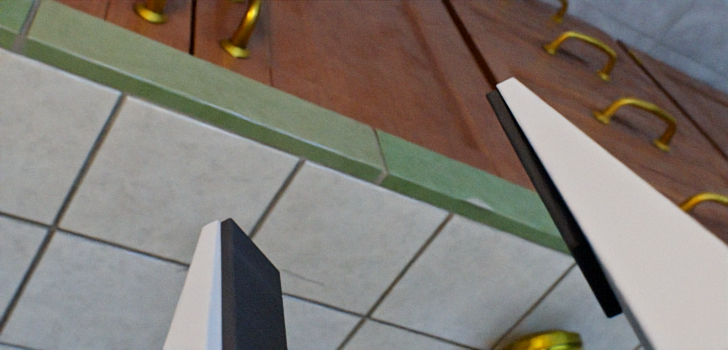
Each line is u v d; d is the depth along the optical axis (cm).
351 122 52.2
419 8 90.6
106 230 48.6
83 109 43.5
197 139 45.7
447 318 57.8
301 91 57.6
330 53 66.5
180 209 48.5
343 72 64.8
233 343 9.7
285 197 49.1
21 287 50.5
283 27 67.1
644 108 92.1
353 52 69.4
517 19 111.6
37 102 42.9
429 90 72.4
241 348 9.8
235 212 49.3
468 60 84.4
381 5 84.5
